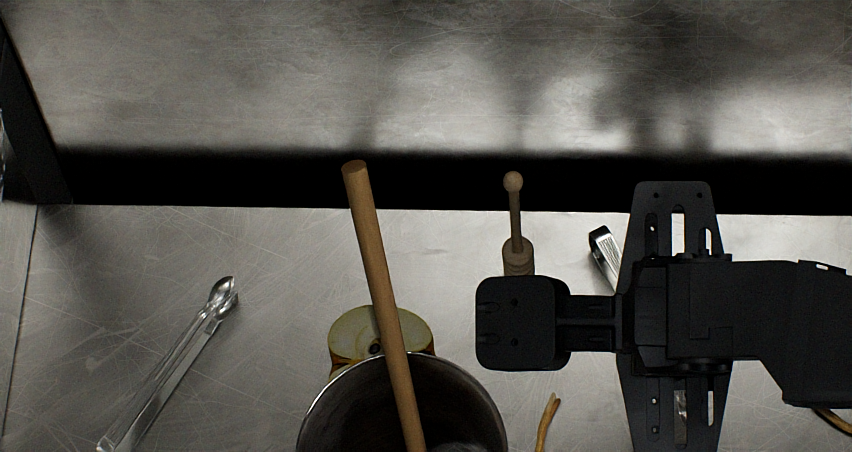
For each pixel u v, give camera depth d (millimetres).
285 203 1495
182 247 1448
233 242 1446
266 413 1388
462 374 1220
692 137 1391
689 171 1425
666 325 1154
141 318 1427
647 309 1155
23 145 1528
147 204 1509
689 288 1104
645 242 1242
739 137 1387
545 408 1369
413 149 1425
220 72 1364
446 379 1234
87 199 1508
